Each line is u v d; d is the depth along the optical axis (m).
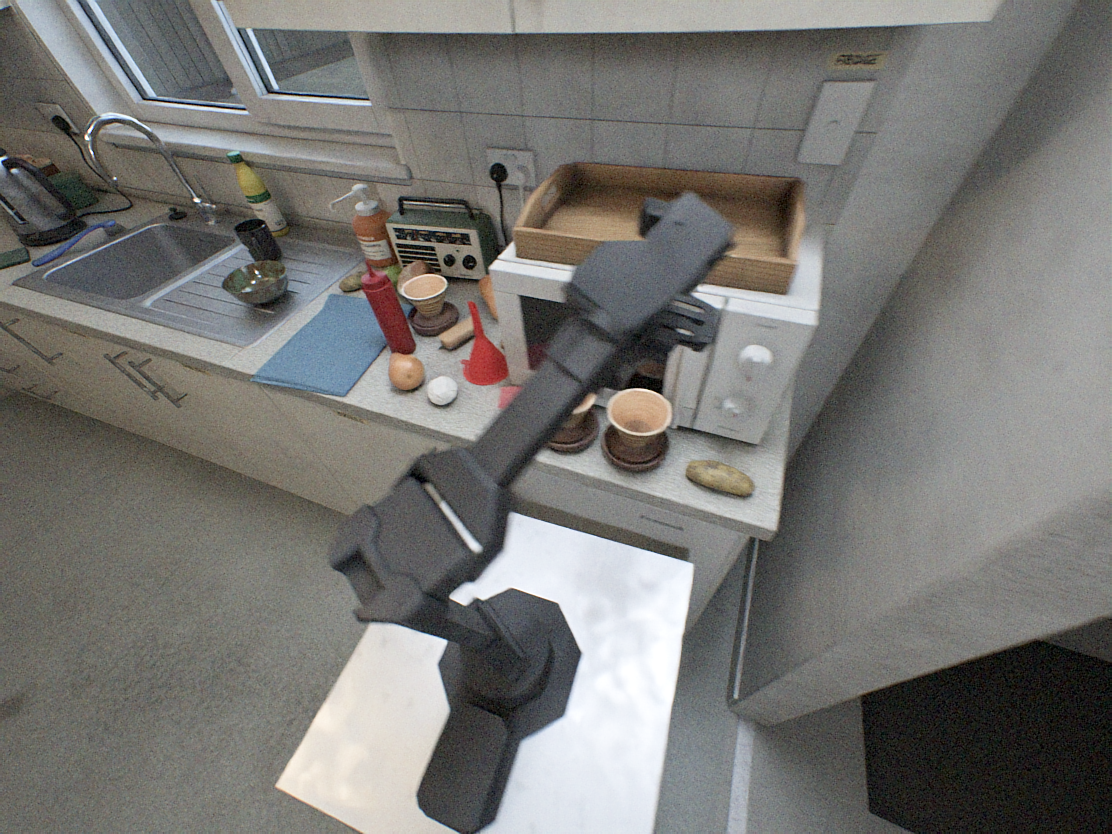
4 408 2.250
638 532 0.836
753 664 1.131
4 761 1.282
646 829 0.540
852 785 1.135
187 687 1.369
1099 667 1.272
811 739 1.197
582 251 0.620
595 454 0.743
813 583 0.876
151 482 1.892
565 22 0.529
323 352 0.955
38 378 1.790
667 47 0.743
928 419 0.621
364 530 0.326
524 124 0.917
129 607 1.544
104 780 1.238
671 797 1.136
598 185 0.796
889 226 0.817
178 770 1.239
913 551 0.568
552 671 0.648
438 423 0.809
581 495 0.813
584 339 0.317
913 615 0.554
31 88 1.400
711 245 0.305
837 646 0.697
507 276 0.655
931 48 0.646
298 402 1.002
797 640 0.876
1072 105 0.525
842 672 0.763
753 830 1.091
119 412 1.728
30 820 1.193
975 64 0.643
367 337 0.980
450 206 1.040
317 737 0.620
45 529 1.773
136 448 2.024
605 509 0.818
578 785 0.570
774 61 0.707
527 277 0.643
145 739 1.291
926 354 0.680
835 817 1.100
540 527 0.810
